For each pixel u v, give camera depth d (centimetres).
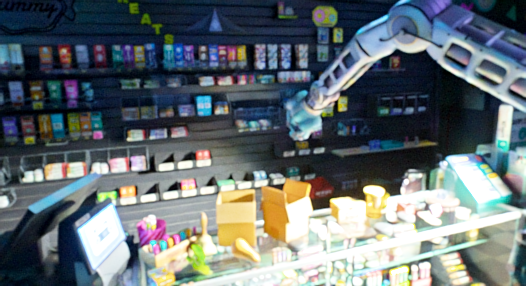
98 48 231.2
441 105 542.7
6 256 100.1
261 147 298.9
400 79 335.4
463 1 348.5
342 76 97.8
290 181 153.1
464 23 66.9
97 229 113.8
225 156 289.7
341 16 304.2
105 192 262.5
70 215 114.0
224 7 270.1
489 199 170.0
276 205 140.0
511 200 175.0
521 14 377.6
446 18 66.4
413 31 69.9
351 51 90.5
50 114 242.5
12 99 219.6
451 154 532.2
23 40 230.3
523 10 377.6
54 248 140.0
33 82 221.9
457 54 67.4
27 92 235.8
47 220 110.6
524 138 185.1
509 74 60.3
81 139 236.2
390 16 73.1
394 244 137.6
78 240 103.8
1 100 218.1
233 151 291.2
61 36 237.2
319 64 304.5
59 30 236.2
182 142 276.2
